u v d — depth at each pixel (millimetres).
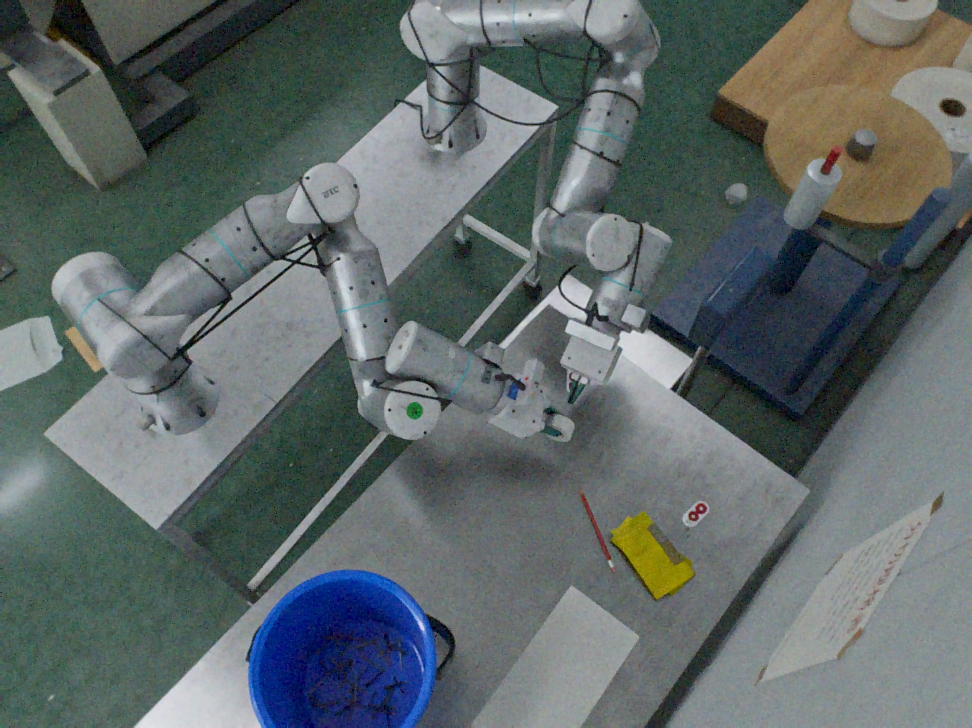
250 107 3186
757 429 2541
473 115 1889
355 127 3138
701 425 1623
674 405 1644
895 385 1786
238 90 3229
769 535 1517
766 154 2191
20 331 2696
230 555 2346
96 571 2323
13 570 2323
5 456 2488
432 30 1576
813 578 1121
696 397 2593
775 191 2995
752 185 3009
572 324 1402
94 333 1234
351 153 1945
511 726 1357
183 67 3201
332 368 2638
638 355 2574
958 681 496
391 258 1800
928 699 516
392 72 3280
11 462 2479
